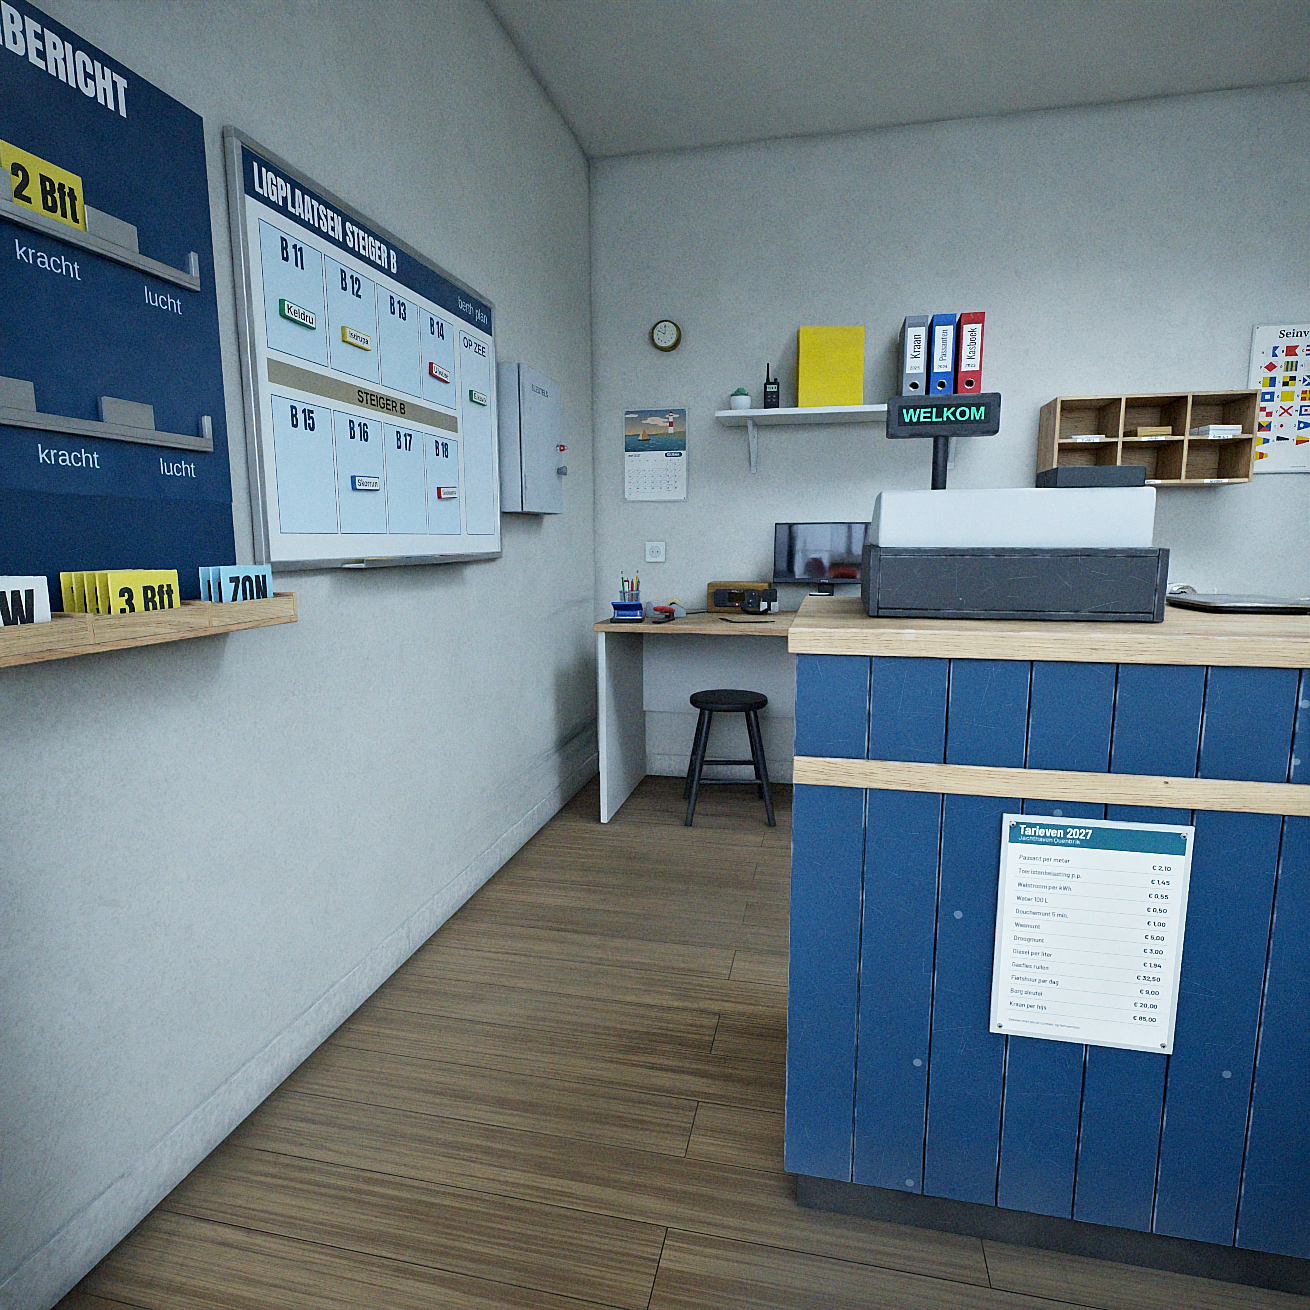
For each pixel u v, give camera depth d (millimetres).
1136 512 1122
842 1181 1224
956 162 2924
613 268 3247
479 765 2369
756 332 3161
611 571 3430
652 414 3288
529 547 2703
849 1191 1224
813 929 1138
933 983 1117
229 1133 1399
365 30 1706
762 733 3387
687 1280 1124
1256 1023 1026
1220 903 1015
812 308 3103
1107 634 990
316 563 1564
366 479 1712
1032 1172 1118
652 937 2088
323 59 1573
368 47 1719
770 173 3067
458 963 1962
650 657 3393
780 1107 1464
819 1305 1087
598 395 3334
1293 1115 1032
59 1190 1097
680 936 2093
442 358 2044
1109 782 1016
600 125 2942
